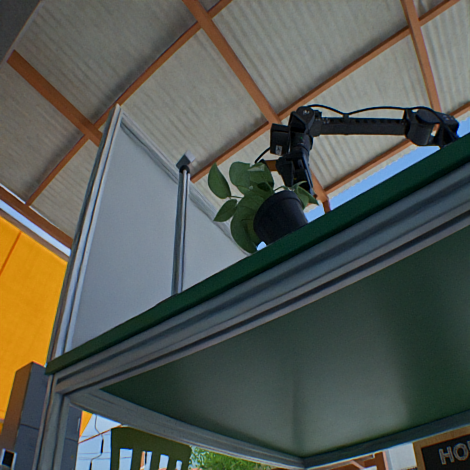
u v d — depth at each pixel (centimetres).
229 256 183.4
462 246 50.6
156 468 119.4
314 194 397.3
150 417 95.9
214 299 55.8
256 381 82.9
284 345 69.8
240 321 52.6
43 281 405.0
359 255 43.3
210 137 342.4
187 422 106.1
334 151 356.9
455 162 39.1
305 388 88.7
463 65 288.6
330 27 269.9
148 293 121.8
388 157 354.7
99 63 283.0
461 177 38.7
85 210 105.6
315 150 357.2
